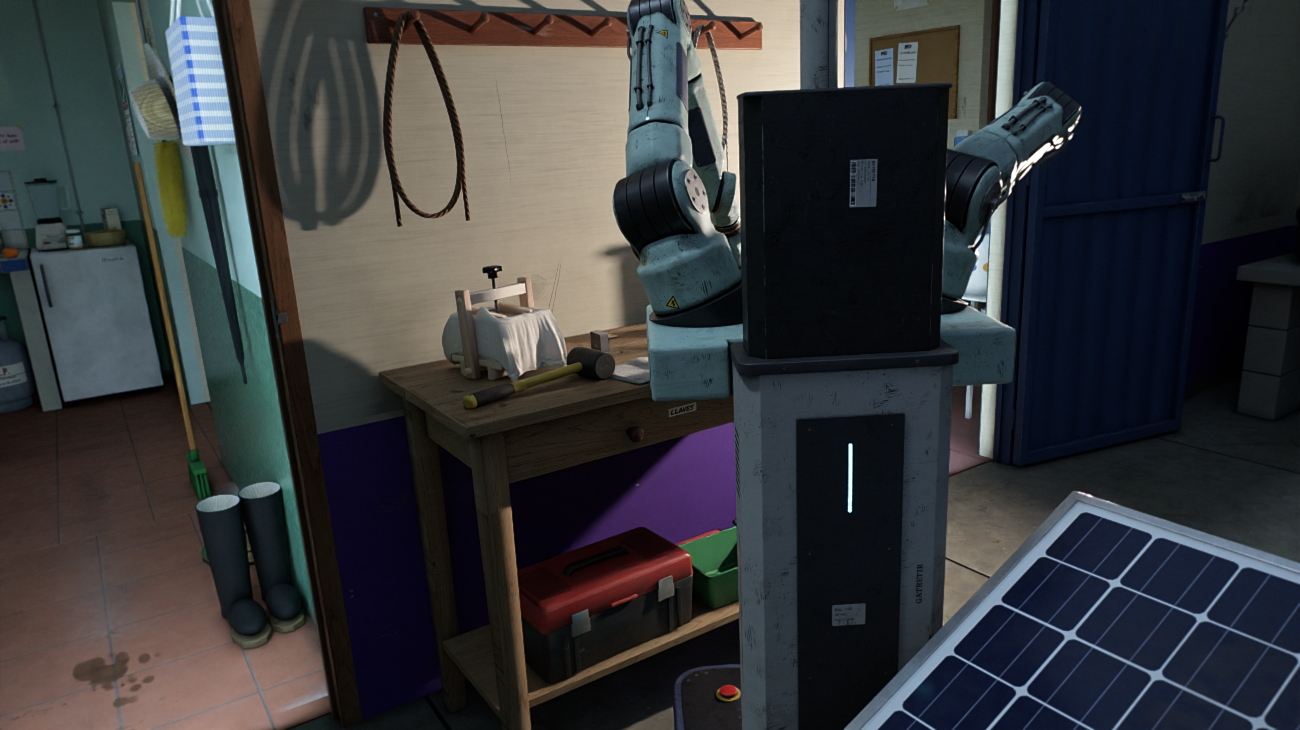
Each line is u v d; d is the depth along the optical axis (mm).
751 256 1107
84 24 5007
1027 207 3174
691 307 1320
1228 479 3207
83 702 2203
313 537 1936
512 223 2060
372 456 1974
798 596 1197
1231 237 4117
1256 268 3667
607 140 2160
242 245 2370
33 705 2200
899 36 4993
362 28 1793
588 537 2353
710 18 2262
